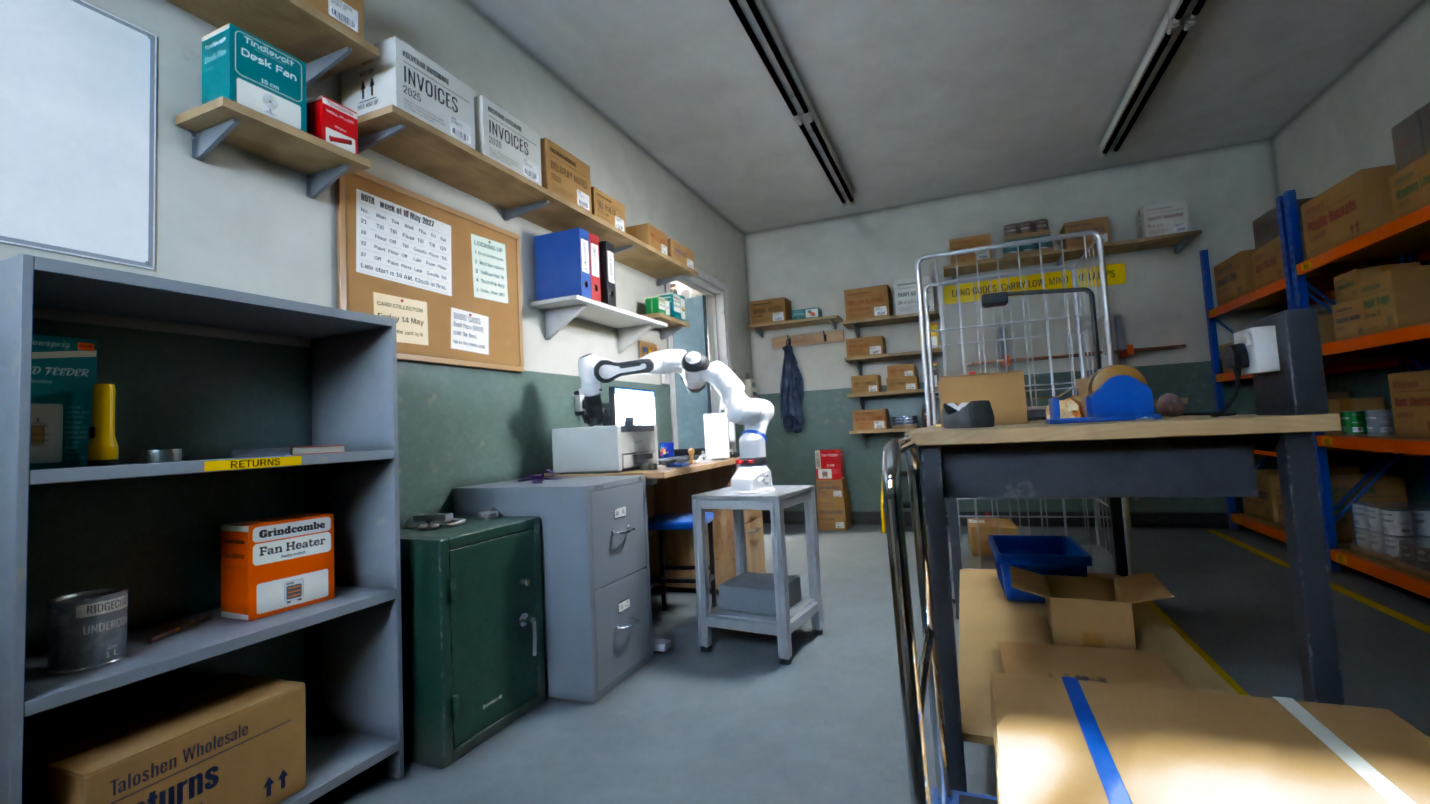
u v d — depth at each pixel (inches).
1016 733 35.82
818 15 108.64
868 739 66.73
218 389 62.68
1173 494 46.55
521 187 96.19
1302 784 29.69
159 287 47.50
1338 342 113.59
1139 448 47.51
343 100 77.52
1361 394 140.37
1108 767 31.87
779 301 212.96
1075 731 35.70
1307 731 34.40
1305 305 124.78
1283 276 134.49
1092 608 67.12
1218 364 169.18
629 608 88.89
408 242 85.43
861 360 203.66
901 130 153.37
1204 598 109.19
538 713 77.26
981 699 56.40
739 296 218.44
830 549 168.86
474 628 70.61
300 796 54.52
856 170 176.26
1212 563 132.88
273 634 53.30
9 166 49.71
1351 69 134.98
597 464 101.24
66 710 50.56
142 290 47.52
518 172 94.06
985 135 158.50
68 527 51.49
